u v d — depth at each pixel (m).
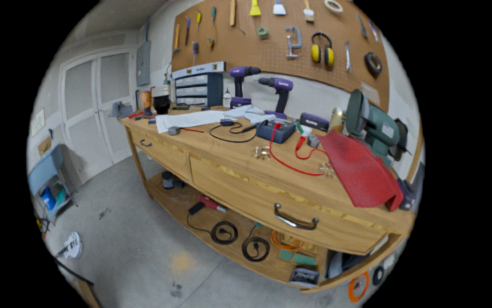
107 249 0.537
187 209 0.833
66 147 0.712
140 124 0.422
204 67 0.637
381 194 0.082
